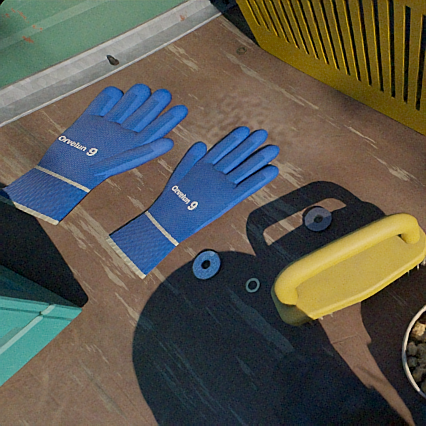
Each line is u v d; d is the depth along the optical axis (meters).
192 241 0.277
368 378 0.244
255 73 0.351
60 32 0.321
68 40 0.328
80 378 0.236
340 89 0.338
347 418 0.233
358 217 0.287
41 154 0.304
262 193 0.295
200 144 0.298
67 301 0.242
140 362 0.241
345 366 0.246
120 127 0.301
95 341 0.246
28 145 0.307
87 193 0.285
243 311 0.257
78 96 0.330
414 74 0.250
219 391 0.236
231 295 0.262
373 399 0.238
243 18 0.382
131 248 0.261
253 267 0.270
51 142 0.309
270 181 0.294
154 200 0.291
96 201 0.289
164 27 0.365
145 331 0.249
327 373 0.243
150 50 0.354
